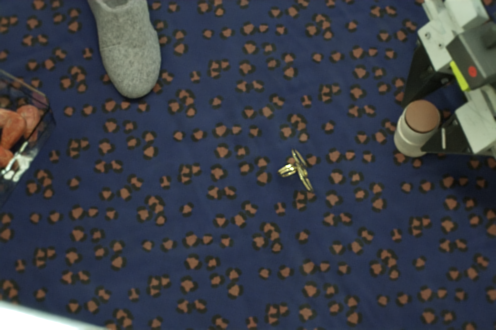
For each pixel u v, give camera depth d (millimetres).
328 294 916
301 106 975
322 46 995
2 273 926
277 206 943
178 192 949
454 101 974
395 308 911
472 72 772
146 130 969
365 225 936
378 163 955
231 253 930
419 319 907
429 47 885
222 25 1004
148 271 925
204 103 977
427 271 921
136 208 945
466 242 930
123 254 931
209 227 938
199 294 918
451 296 914
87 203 947
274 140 964
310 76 985
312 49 994
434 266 923
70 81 987
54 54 996
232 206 944
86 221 941
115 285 922
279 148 962
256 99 978
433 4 896
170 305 915
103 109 977
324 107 974
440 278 919
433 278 919
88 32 1003
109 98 980
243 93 980
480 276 919
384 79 983
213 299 916
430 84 902
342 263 925
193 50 995
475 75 770
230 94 980
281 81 983
